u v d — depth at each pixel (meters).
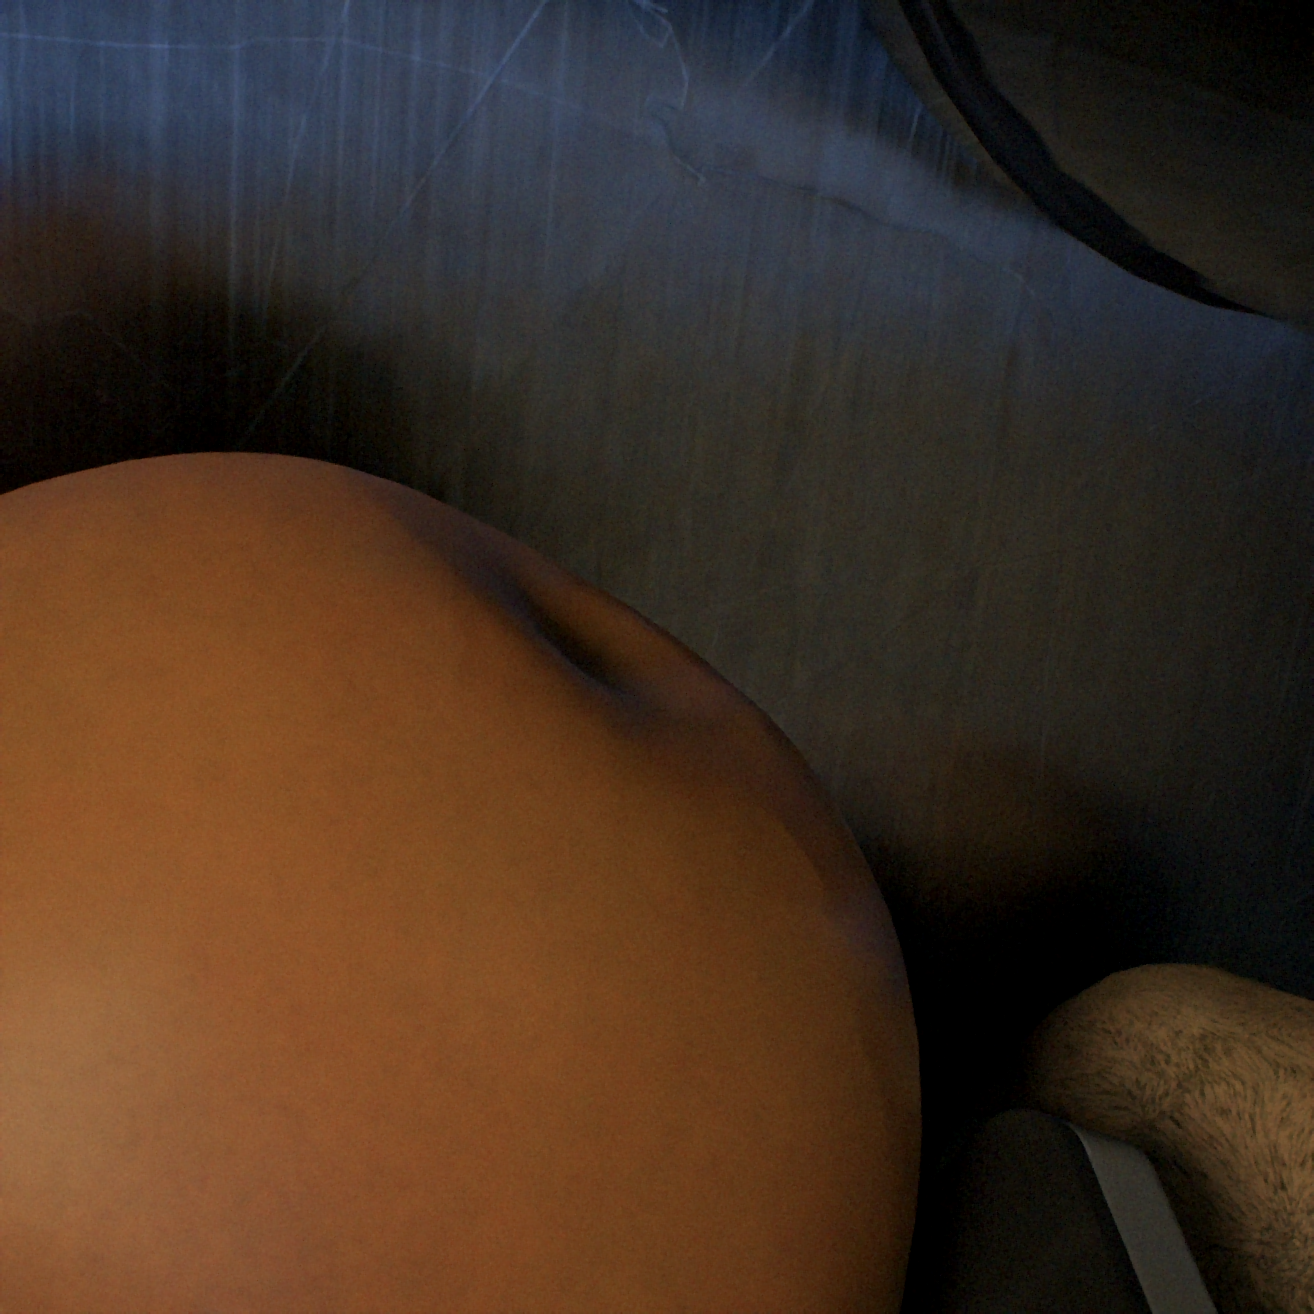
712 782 0.090
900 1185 0.092
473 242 0.127
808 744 0.154
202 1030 0.071
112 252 0.119
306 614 0.081
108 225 0.118
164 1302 0.070
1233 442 0.156
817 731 0.153
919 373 0.143
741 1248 0.080
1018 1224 0.103
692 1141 0.079
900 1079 0.093
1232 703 0.168
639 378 0.135
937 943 0.167
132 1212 0.070
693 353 0.136
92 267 0.119
